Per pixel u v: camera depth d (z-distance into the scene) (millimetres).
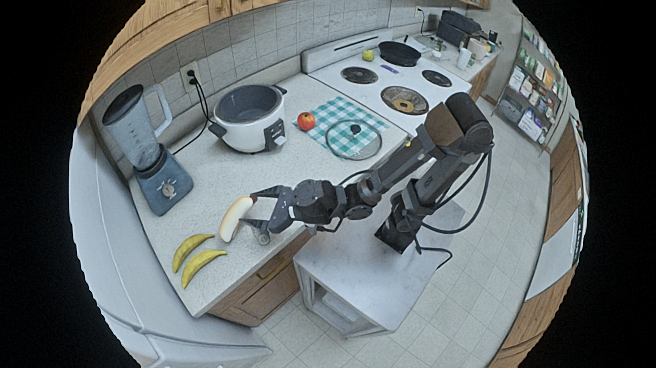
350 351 1230
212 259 617
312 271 614
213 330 637
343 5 1044
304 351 1220
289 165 815
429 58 1404
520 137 2495
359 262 633
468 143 340
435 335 1273
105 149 597
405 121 979
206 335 540
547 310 760
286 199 569
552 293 846
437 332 1285
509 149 2320
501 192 1952
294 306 1382
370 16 1242
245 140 749
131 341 172
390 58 1260
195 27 401
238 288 700
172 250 616
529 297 1185
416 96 1117
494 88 2676
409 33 1644
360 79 1135
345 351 1230
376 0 1166
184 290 554
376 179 460
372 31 1329
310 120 865
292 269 990
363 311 558
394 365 1169
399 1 1298
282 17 867
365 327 799
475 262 1566
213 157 822
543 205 1888
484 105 2789
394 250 656
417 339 1266
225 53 803
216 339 587
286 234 677
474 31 1461
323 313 1235
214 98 894
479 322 1294
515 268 1515
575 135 1350
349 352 1227
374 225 697
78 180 258
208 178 770
